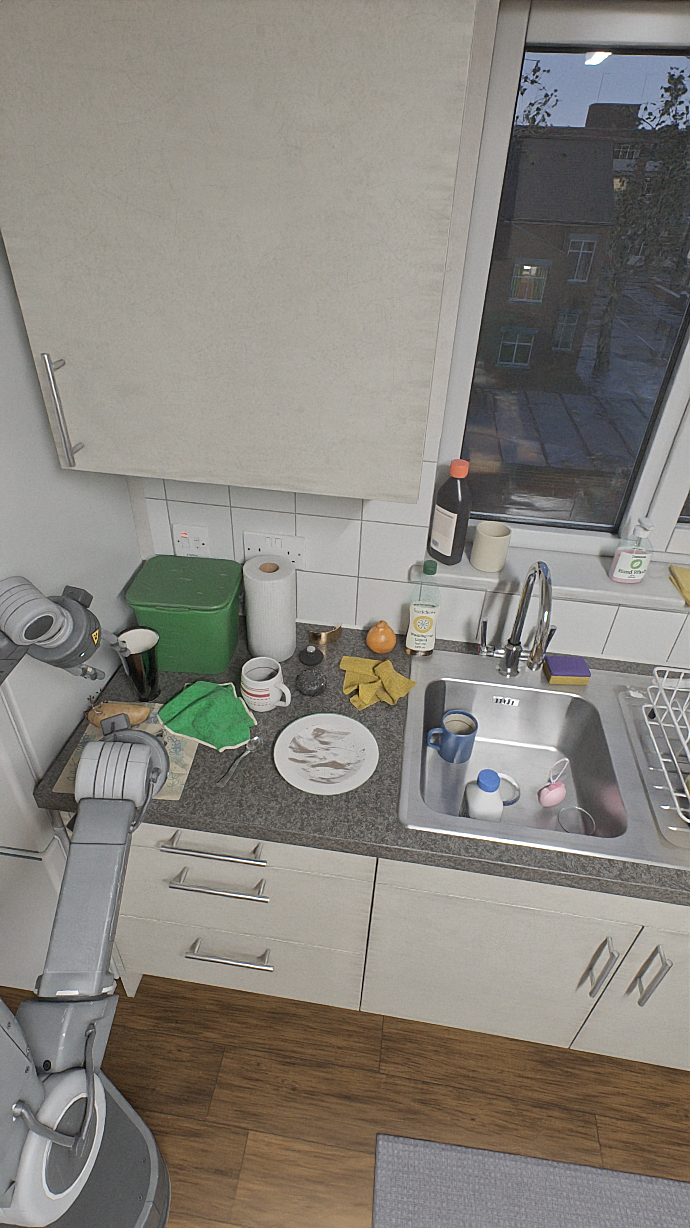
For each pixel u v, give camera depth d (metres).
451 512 1.323
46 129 0.753
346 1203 1.336
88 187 0.782
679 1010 1.283
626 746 1.237
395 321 0.821
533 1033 1.437
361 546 1.389
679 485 1.321
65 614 0.879
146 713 1.211
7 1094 0.476
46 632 0.827
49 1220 0.493
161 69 0.705
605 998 1.299
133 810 0.659
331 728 1.228
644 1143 1.442
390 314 0.817
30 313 0.882
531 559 1.440
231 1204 1.327
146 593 1.256
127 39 0.695
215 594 1.264
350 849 1.052
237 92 0.707
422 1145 1.413
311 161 0.734
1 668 0.818
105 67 0.712
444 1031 1.605
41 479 1.050
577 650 1.473
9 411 0.952
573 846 1.043
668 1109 1.497
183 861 1.222
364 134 0.713
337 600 1.485
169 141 0.743
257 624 1.340
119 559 1.362
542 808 1.305
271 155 0.736
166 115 0.729
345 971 1.393
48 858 1.219
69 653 0.886
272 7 0.663
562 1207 1.343
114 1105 1.247
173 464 0.987
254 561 1.331
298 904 1.256
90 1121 0.524
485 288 1.178
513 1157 1.404
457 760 1.382
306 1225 1.307
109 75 0.715
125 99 0.726
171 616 1.256
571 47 0.995
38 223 0.814
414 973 1.354
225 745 1.177
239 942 1.383
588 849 1.040
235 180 0.755
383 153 0.720
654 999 1.273
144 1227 1.119
